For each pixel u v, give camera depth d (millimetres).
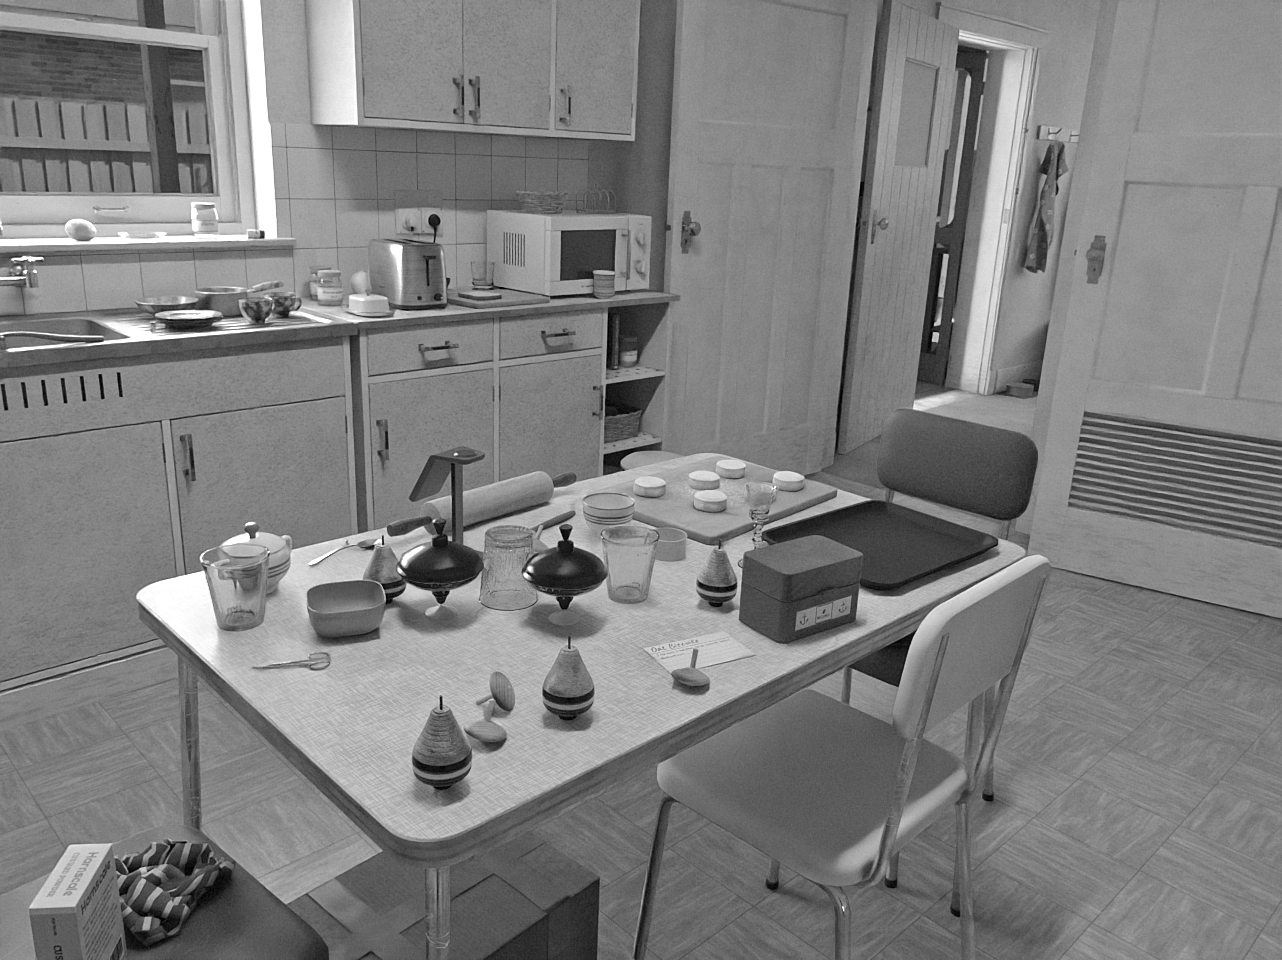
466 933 1496
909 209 5117
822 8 3993
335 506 2896
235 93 3045
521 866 1639
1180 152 3184
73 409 2359
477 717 1145
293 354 2700
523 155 3648
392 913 1527
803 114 4090
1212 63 3098
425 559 1341
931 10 5161
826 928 1900
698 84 3691
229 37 2996
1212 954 1877
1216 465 3334
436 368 3022
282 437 2734
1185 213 3226
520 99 3254
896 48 4565
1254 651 3107
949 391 6591
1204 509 3383
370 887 1581
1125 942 1897
